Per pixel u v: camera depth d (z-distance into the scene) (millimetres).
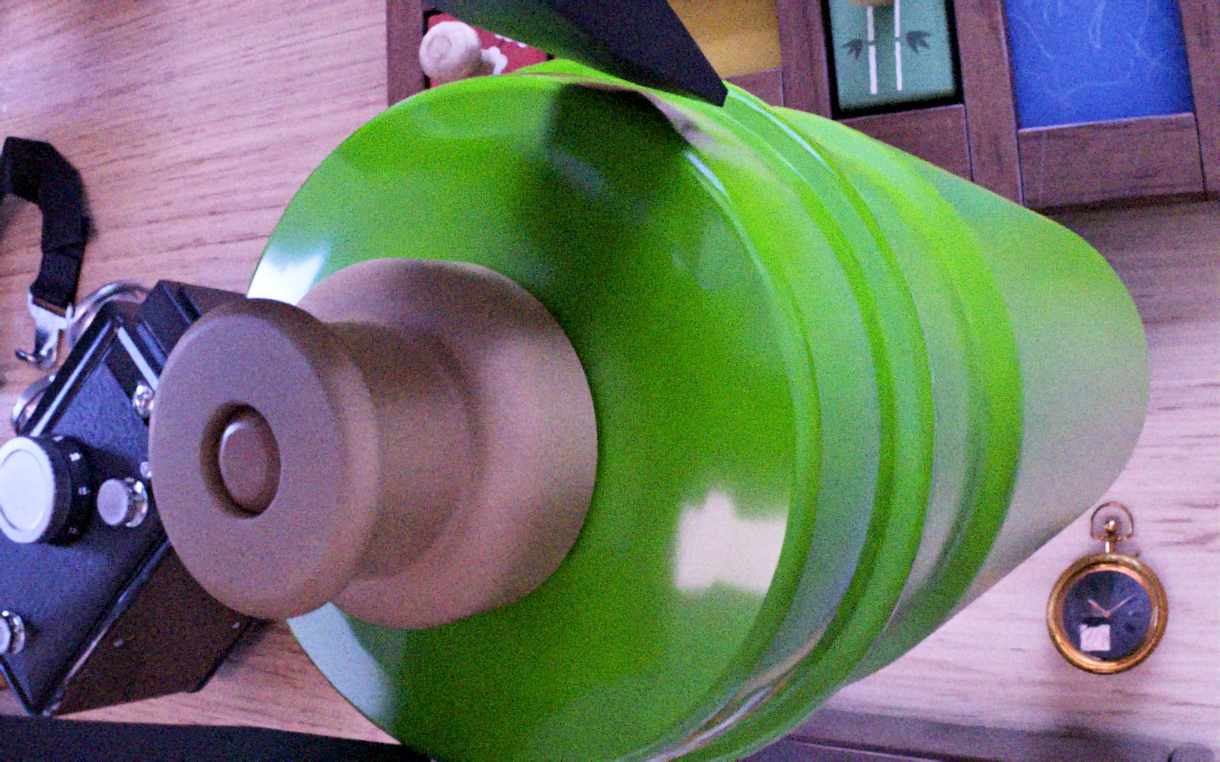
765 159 102
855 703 329
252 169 421
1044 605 307
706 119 102
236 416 84
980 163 298
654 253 95
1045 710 307
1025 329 135
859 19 309
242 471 84
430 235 104
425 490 86
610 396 96
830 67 318
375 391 83
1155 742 294
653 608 95
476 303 91
